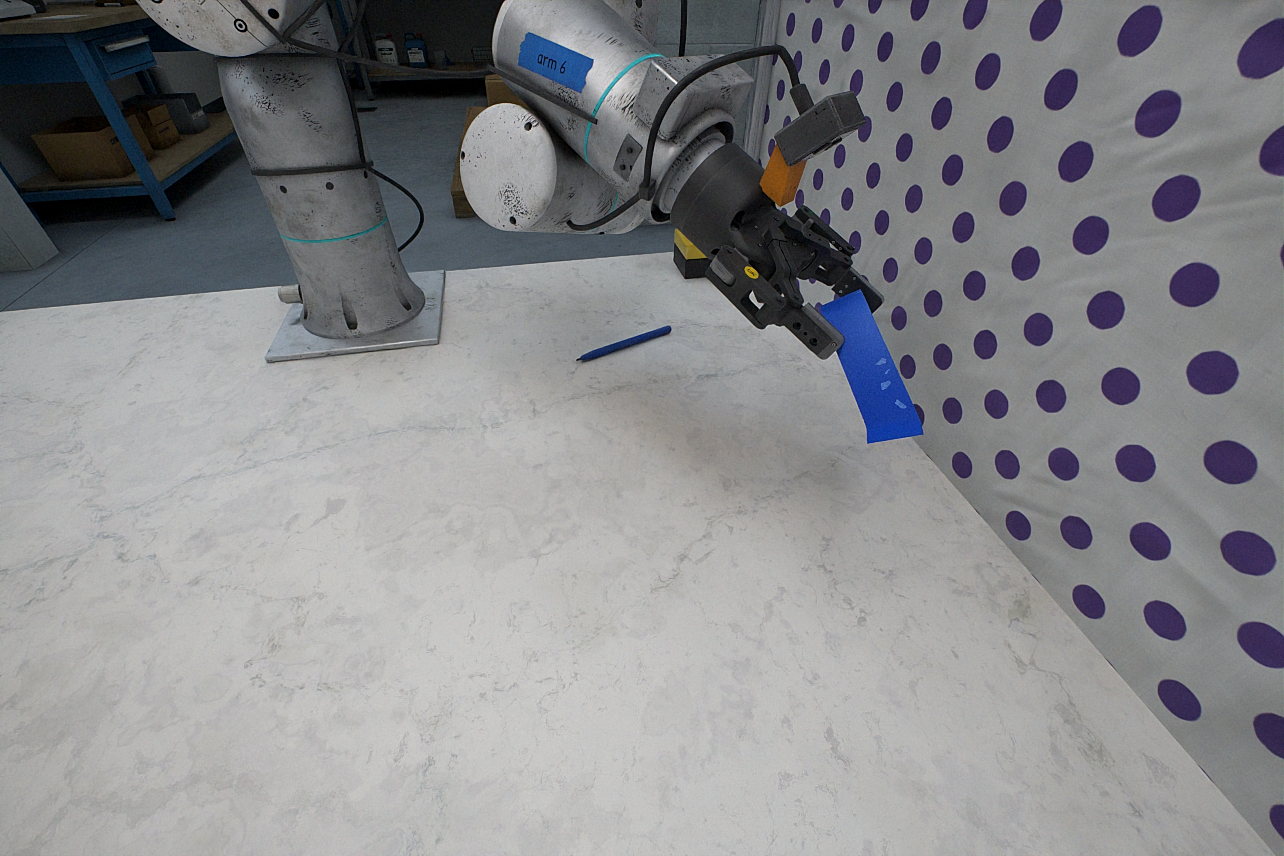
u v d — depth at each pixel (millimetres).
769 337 719
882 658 393
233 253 2593
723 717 361
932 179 494
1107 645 390
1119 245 346
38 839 305
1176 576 339
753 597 429
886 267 575
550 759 341
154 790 325
